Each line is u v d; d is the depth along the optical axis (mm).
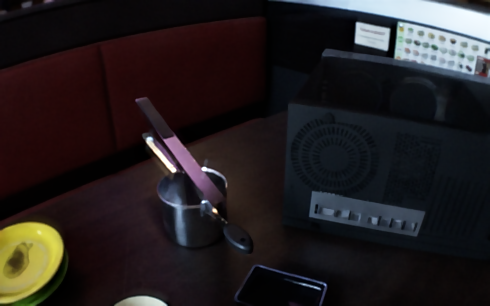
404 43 1001
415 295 377
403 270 416
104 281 404
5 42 756
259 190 586
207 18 1207
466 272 398
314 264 436
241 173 633
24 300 337
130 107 1096
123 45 999
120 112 1077
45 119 902
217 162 668
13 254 378
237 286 407
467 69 869
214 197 407
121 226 501
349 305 374
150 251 457
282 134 773
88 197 564
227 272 427
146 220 515
